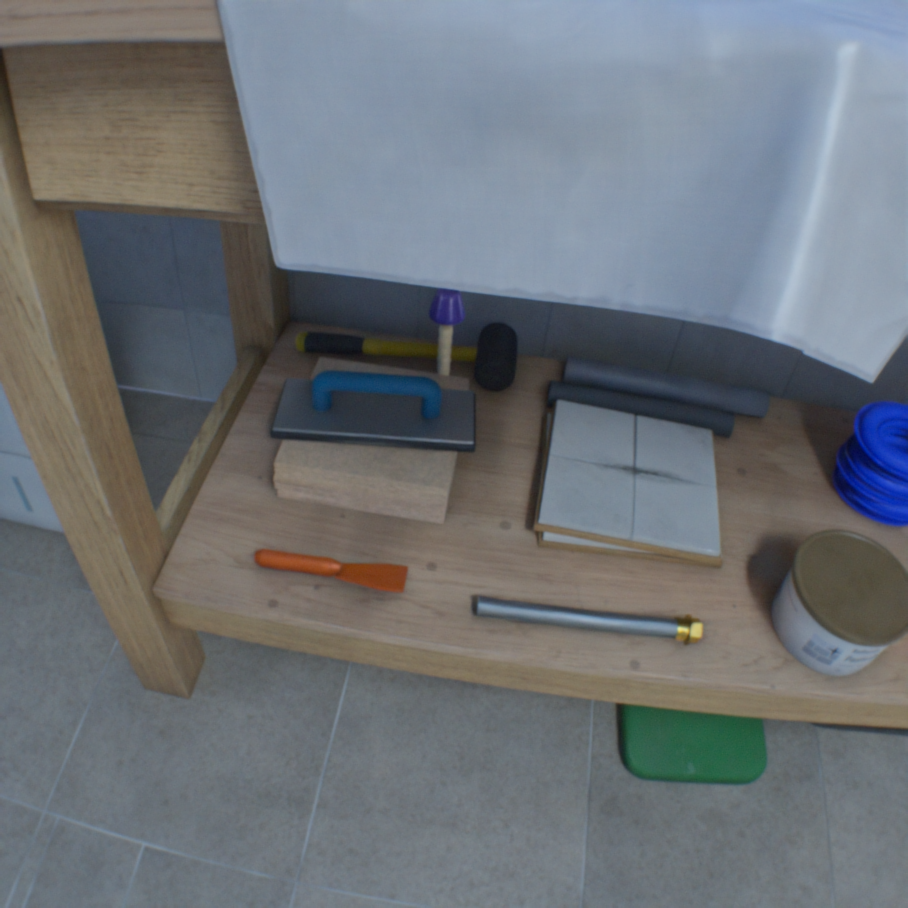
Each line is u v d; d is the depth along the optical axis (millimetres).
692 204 281
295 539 835
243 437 942
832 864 822
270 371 1040
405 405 904
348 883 784
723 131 261
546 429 987
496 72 274
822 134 234
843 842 844
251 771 871
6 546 1066
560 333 1144
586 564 845
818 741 953
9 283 478
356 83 299
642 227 297
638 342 1135
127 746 870
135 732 886
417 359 1085
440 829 842
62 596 1017
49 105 391
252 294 1037
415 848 822
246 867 782
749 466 985
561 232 314
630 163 285
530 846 834
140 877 754
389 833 833
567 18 258
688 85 253
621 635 780
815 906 782
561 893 794
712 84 250
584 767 914
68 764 839
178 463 1228
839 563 765
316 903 762
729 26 238
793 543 892
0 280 477
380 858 809
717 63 244
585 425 960
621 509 862
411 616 777
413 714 951
